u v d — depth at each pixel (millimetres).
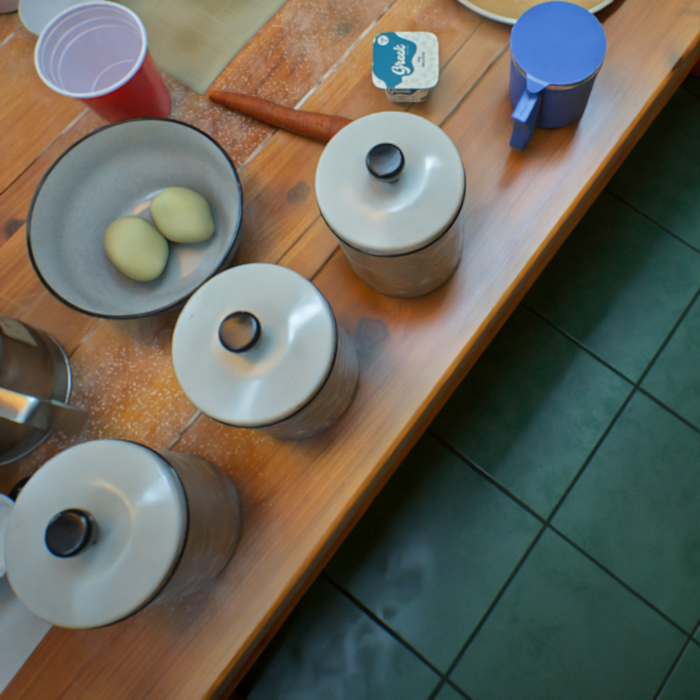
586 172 788
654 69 829
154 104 766
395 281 685
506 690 1411
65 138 802
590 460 1549
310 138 802
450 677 1418
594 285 1671
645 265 1686
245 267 588
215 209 766
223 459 693
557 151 796
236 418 550
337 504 680
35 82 825
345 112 812
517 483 1533
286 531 673
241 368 556
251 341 534
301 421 612
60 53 730
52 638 645
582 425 1571
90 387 715
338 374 615
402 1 859
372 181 606
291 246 762
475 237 764
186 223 728
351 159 613
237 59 834
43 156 795
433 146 619
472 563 1484
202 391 555
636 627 1446
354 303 742
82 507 524
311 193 781
